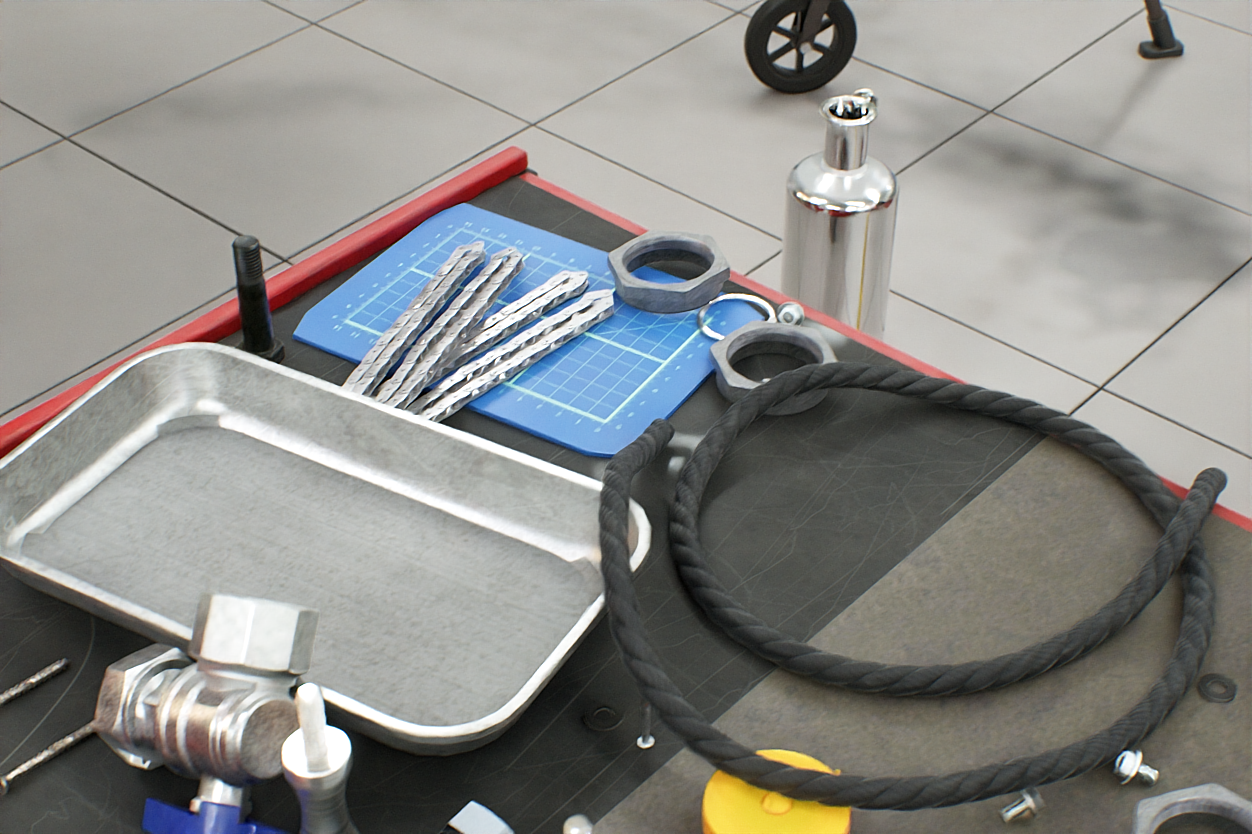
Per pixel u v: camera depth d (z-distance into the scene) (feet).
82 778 2.386
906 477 2.817
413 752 2.337
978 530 2.727
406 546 2.639
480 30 10.045
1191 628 2.528
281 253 8.496
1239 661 2.535
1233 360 7.923
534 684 2.323
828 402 2.949
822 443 2.875
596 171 9.010
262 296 2.940
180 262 8.446
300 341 3.064
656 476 2.818
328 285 3.180
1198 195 8.862
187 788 2.374
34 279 8.346
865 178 5.986
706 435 2.820
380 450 2.742
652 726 2.452
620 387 2.963
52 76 9.677
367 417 2.736
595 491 2.596
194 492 2.723
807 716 2.461
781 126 9.321
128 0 10.291
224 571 2.601
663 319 3.096
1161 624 2.586
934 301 8.234
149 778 2.386
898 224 8.679
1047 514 2.752
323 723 2.119
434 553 2.629
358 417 2.744
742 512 2.759
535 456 2.852
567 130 9.291
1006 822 2.332
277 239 8.579
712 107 9.456
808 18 9.271
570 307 3.081
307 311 3.111
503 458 2.649
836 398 2.956
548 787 2.376
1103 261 8.461
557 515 2.635
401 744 2.326
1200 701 2.481
